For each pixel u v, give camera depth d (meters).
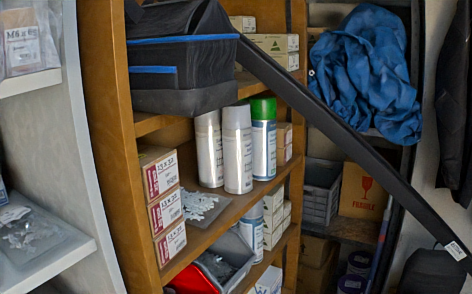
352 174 1.639
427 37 1.029
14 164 0.487
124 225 0.430
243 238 0.785
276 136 0.849
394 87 1.042
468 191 0.868
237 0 0.904
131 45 0.419
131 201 0.402
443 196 1.160
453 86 0.880
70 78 0.323
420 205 0.723
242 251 0.793
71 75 0.324
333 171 1.944
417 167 1.193
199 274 0.660
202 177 0.763
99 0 0.330
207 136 0.723
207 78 0.422
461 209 1.127
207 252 0.850
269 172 0.786
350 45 1.113
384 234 1.409
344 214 1.727
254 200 0.713
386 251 1.436
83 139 0.351
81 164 0.353
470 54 0.885
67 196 0.399
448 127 0.909
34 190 0.464
